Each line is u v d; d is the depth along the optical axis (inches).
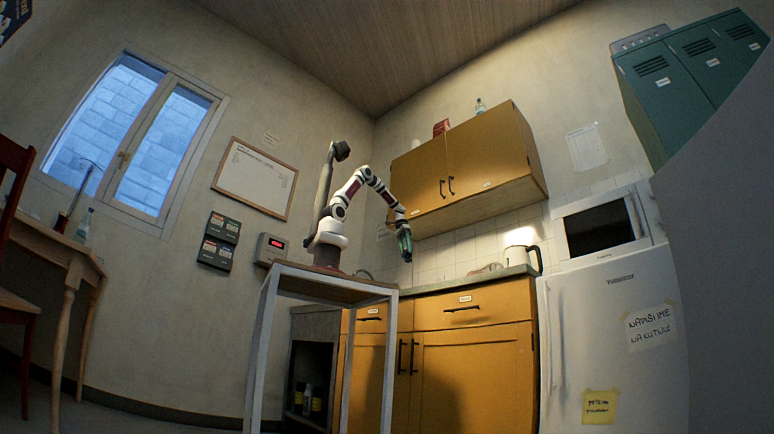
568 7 71.95
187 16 72.22
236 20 84.46
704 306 10.14
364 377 49.85
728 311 8.28
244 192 77.16
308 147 99.20
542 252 57.52
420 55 99.68
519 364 32.31
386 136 119.86
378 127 127.67
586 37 64.52
